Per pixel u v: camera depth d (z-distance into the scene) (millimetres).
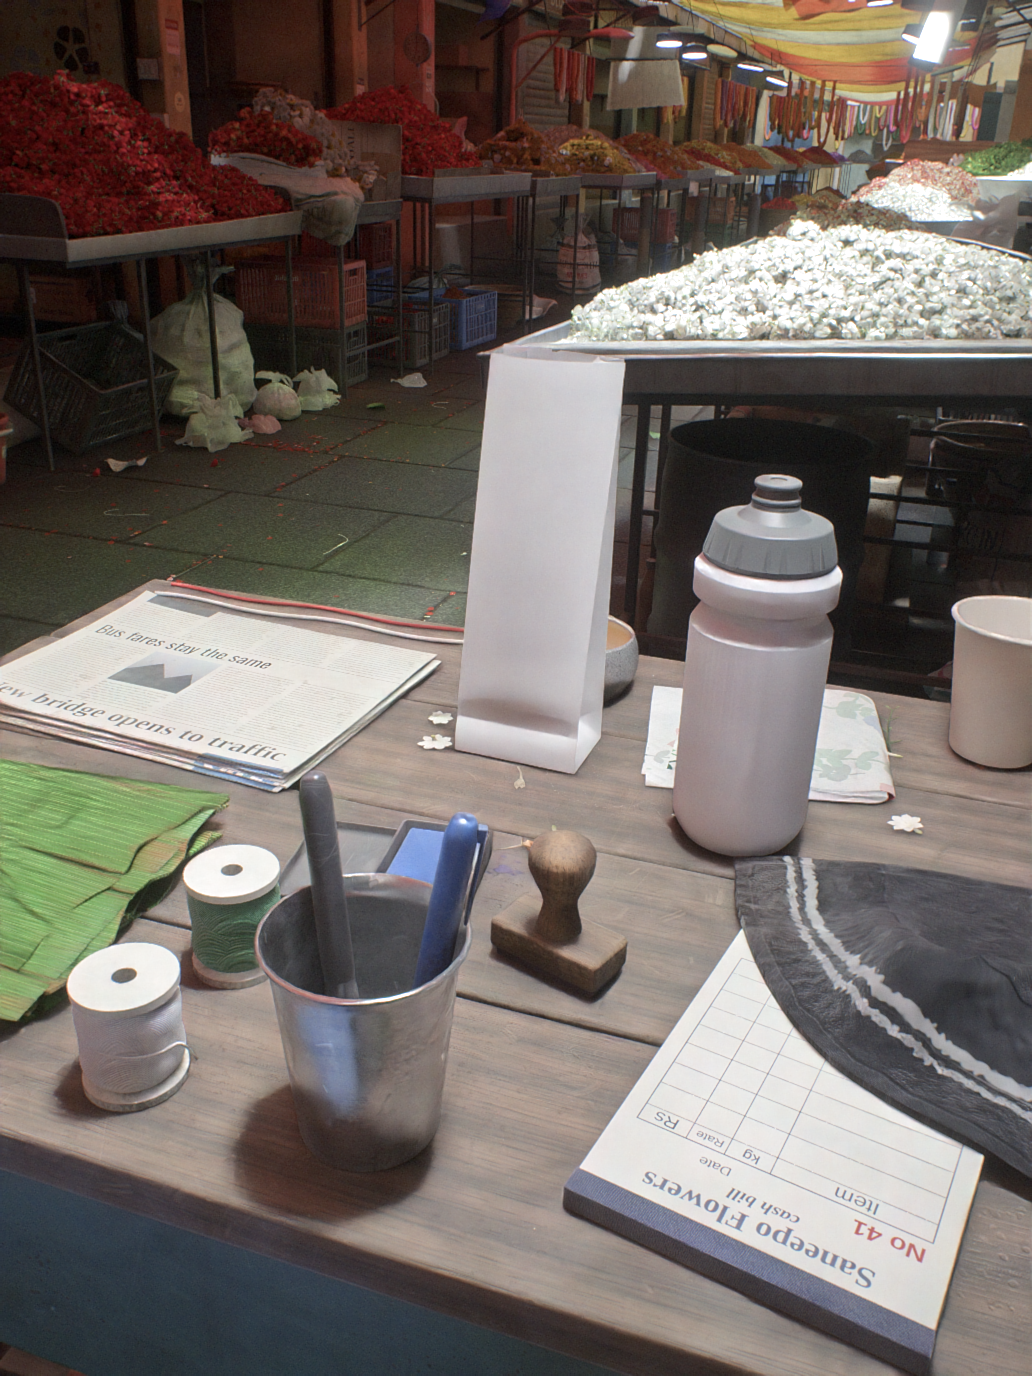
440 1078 449
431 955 434
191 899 533
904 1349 379
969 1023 493
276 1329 491
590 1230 428
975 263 2025
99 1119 468
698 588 607
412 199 5954
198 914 529
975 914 602
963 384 1690
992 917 599
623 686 827
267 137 5357
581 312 2269
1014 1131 460
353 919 470
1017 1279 415
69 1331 543
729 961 556
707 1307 401
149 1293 511
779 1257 409
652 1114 467
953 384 1694
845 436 2457
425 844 630
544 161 7703
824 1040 501
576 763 736
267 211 5088
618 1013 534
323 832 442
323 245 8634
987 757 751
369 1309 467
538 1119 476
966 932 586
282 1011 423
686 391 1832
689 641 626
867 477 2303
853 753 753
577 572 692
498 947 565
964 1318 400
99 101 4673
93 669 831
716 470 2243
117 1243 504
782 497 585
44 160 4156
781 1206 428
